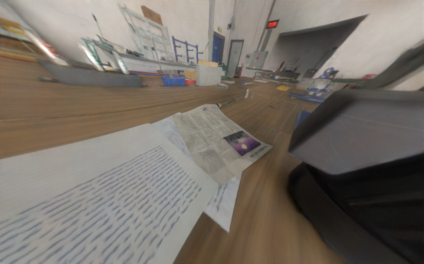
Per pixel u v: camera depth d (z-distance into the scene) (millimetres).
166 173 167
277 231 134
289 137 320
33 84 356
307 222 148
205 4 4370
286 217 146
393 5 3478
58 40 2698
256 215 141
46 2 2540
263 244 123
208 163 194
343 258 132
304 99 828
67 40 2745
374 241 103
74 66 401
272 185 179
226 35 5786
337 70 3963
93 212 129
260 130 332
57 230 121
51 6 2569
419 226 92
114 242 113
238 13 5394
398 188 95
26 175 159
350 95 97
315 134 105
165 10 3562
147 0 3252
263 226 134
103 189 145
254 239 124
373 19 3618
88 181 153
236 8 5392
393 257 99
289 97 843
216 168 187
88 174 160
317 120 109
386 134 84
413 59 1481
